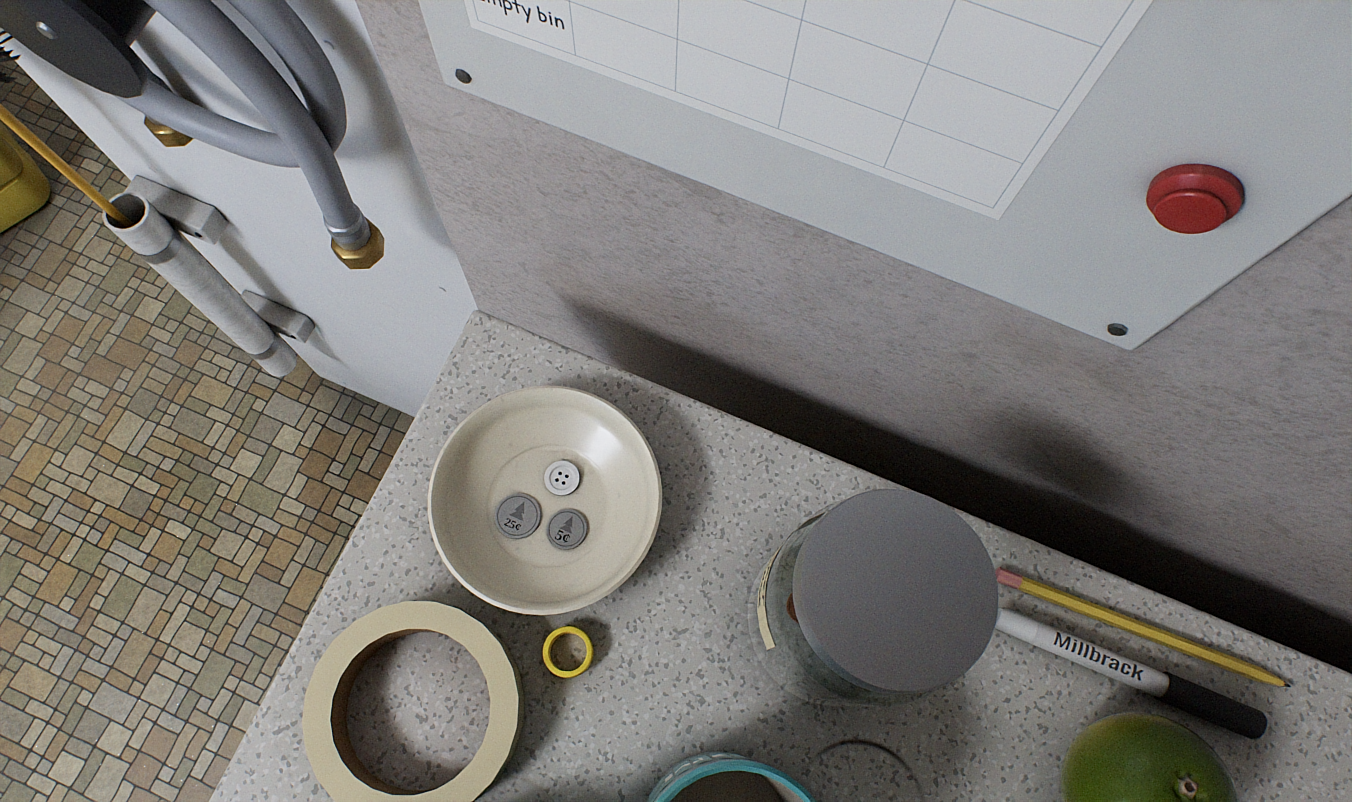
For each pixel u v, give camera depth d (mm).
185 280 888
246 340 1034
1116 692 459
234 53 432
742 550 477
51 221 1482
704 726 449
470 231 549
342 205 552
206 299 931
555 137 411
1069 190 294
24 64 713
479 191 494
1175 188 266
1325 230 275
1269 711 457
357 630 436
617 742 446
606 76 341
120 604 1297
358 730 445
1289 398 360
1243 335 336
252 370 1410
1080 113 263
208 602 1301
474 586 439
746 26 287
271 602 1303
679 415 499
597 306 575
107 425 1378
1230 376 363
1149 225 293
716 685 456
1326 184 250
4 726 1243
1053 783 445
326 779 416
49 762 1230
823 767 445
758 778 436
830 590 341
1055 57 249
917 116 292
